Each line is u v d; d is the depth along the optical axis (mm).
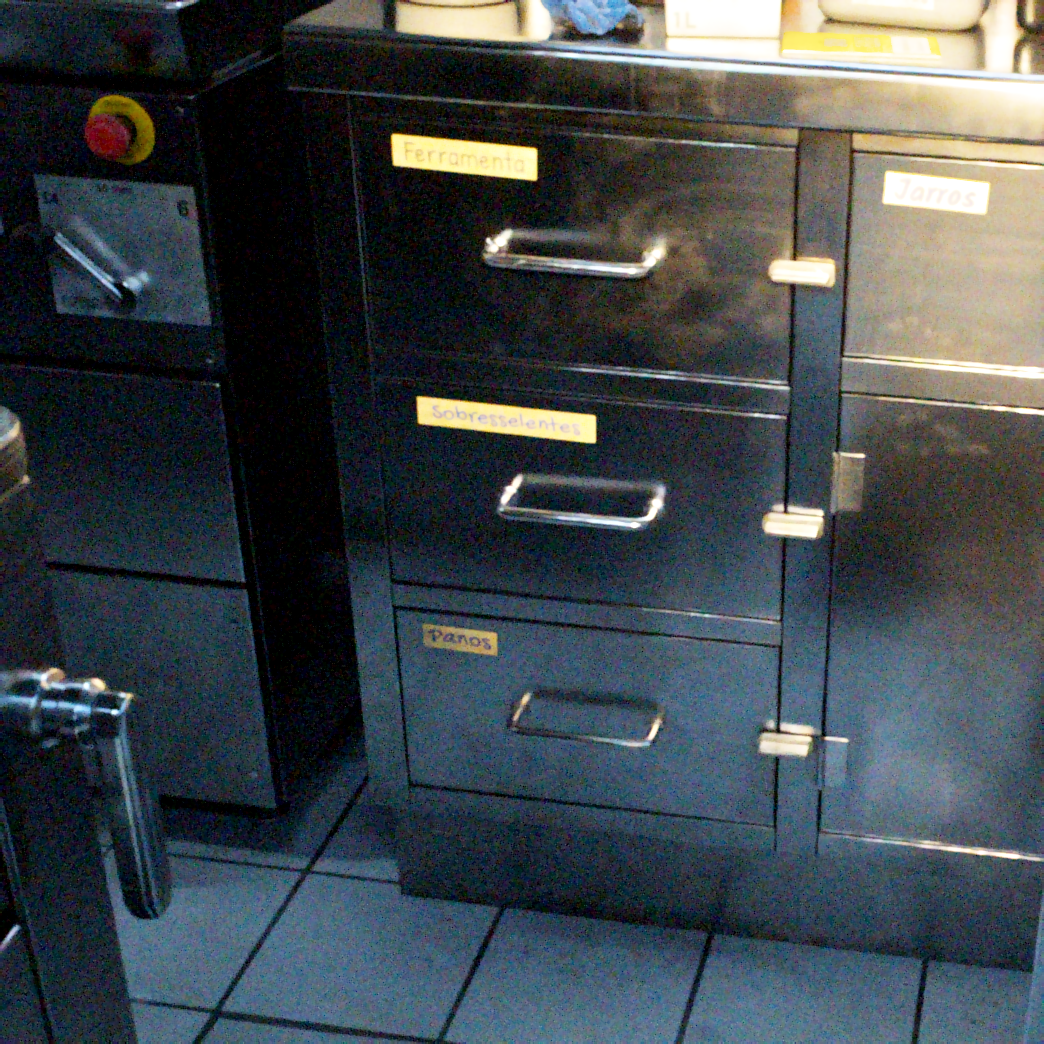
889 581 1519
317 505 1869
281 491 1773
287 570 1808
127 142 1506
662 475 1504
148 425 1648
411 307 1464
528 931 1788
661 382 1463
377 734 1676
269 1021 1661
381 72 1349
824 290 1405
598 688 1615
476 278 1444
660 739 1631
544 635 1596
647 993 1713
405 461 1533
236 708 1790
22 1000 743
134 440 1658
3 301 1627
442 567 1578
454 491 1540
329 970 1725
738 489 1499
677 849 1751
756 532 1516
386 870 1867
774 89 1312
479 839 1781
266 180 1668
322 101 1392
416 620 1609
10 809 723
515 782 1679
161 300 1602
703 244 1402
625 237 1409
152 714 1810
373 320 1475
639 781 1657
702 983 1728
